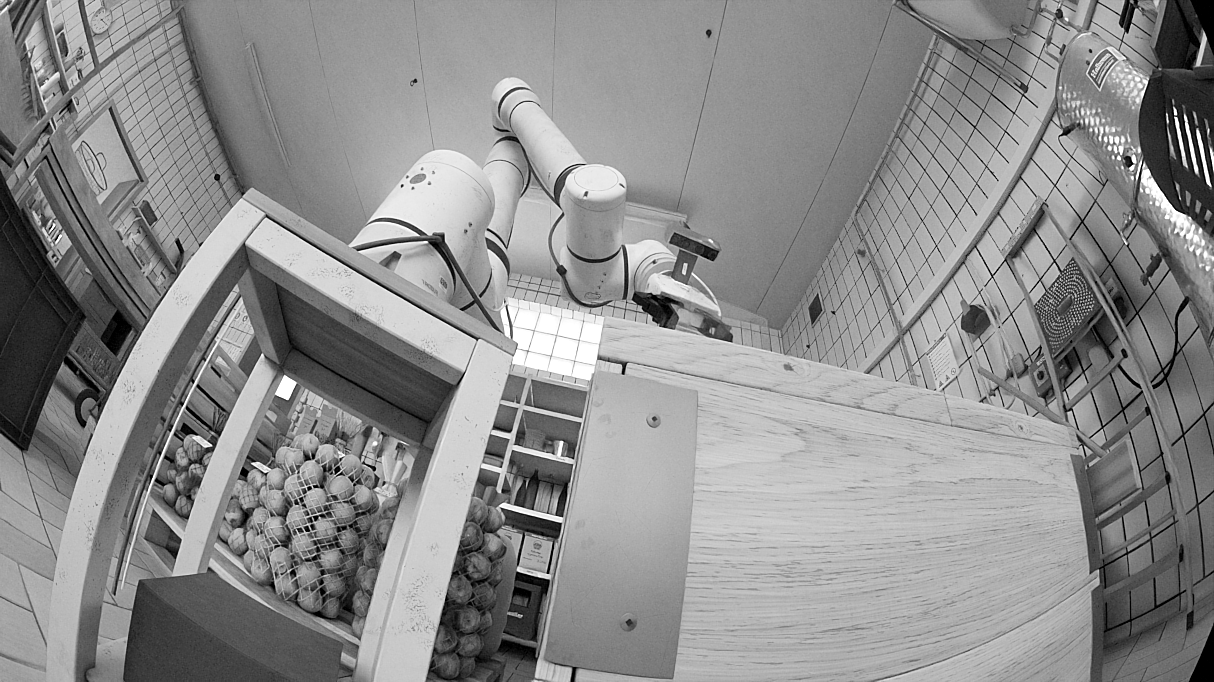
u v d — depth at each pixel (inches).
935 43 58.77
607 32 91.68
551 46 97.17
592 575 7.60
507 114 33.76
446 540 10.12
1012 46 34.05
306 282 10.68
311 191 152.49
